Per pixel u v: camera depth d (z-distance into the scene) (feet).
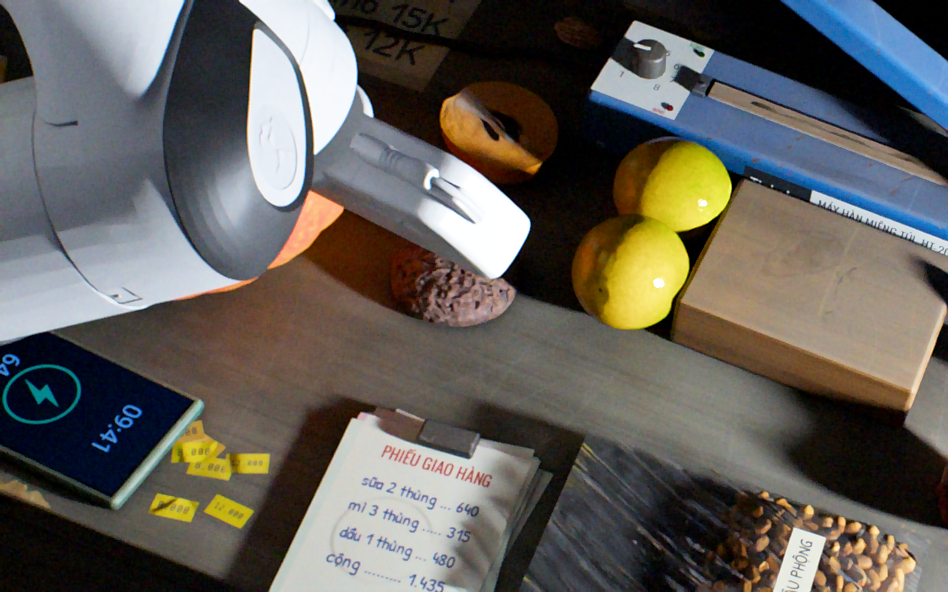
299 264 3.249
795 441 3.225
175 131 1.980
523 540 2.981
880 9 3.261
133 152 1.969
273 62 2.152
